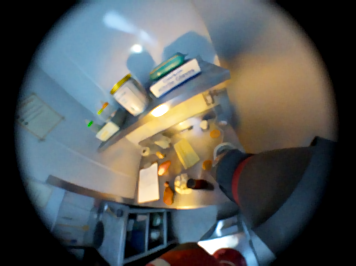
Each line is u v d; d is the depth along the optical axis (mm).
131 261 367
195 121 724
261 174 56
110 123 392
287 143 164
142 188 636
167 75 294
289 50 74
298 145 127
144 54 390
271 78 146
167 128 787
